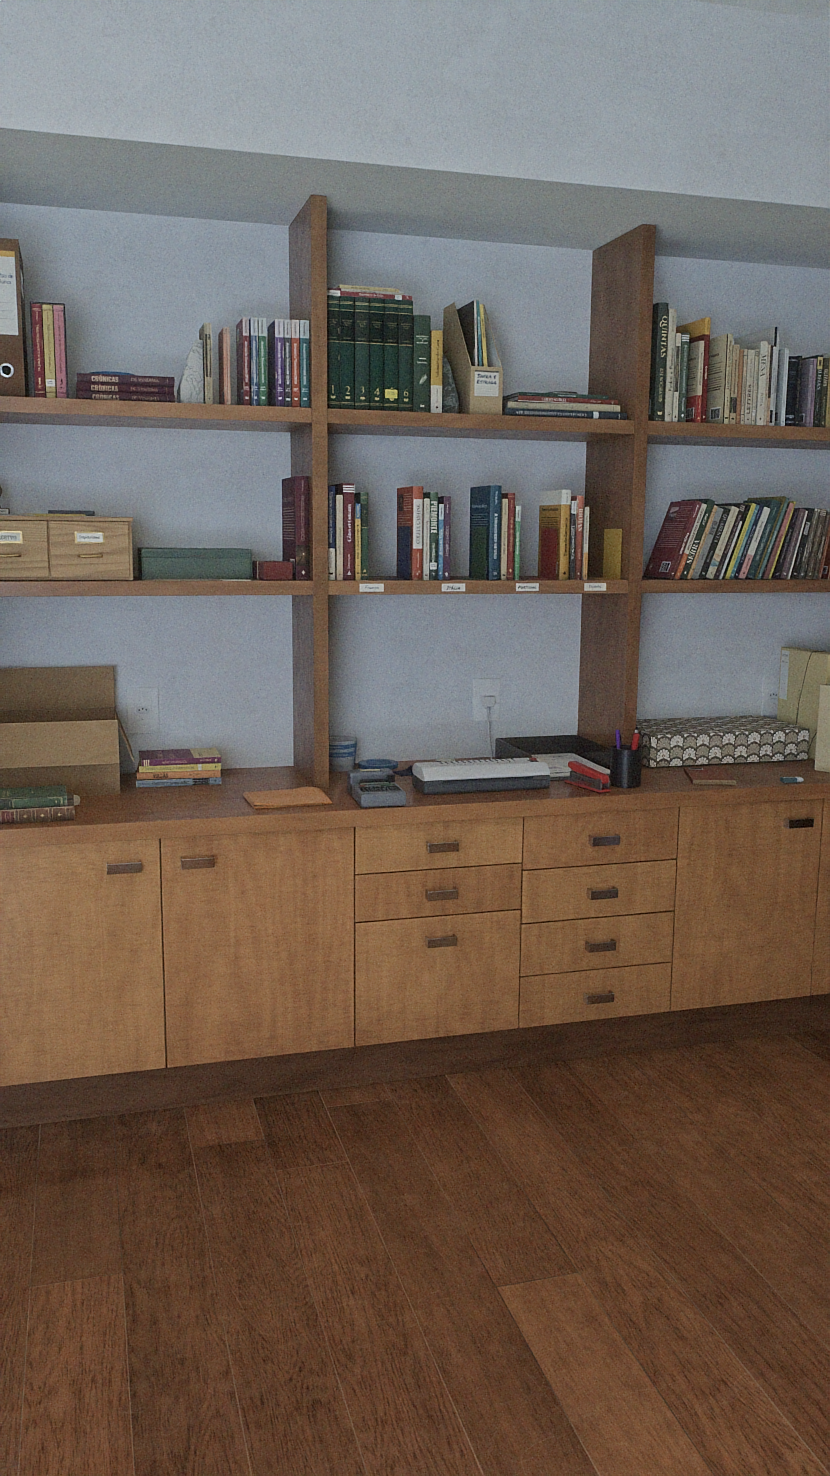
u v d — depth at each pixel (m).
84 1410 1.877
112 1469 1.760
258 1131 2.755
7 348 2.686
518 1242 2.333
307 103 2.496
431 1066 3.036
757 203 2.830
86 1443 1.809
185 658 3.186
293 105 2.489
